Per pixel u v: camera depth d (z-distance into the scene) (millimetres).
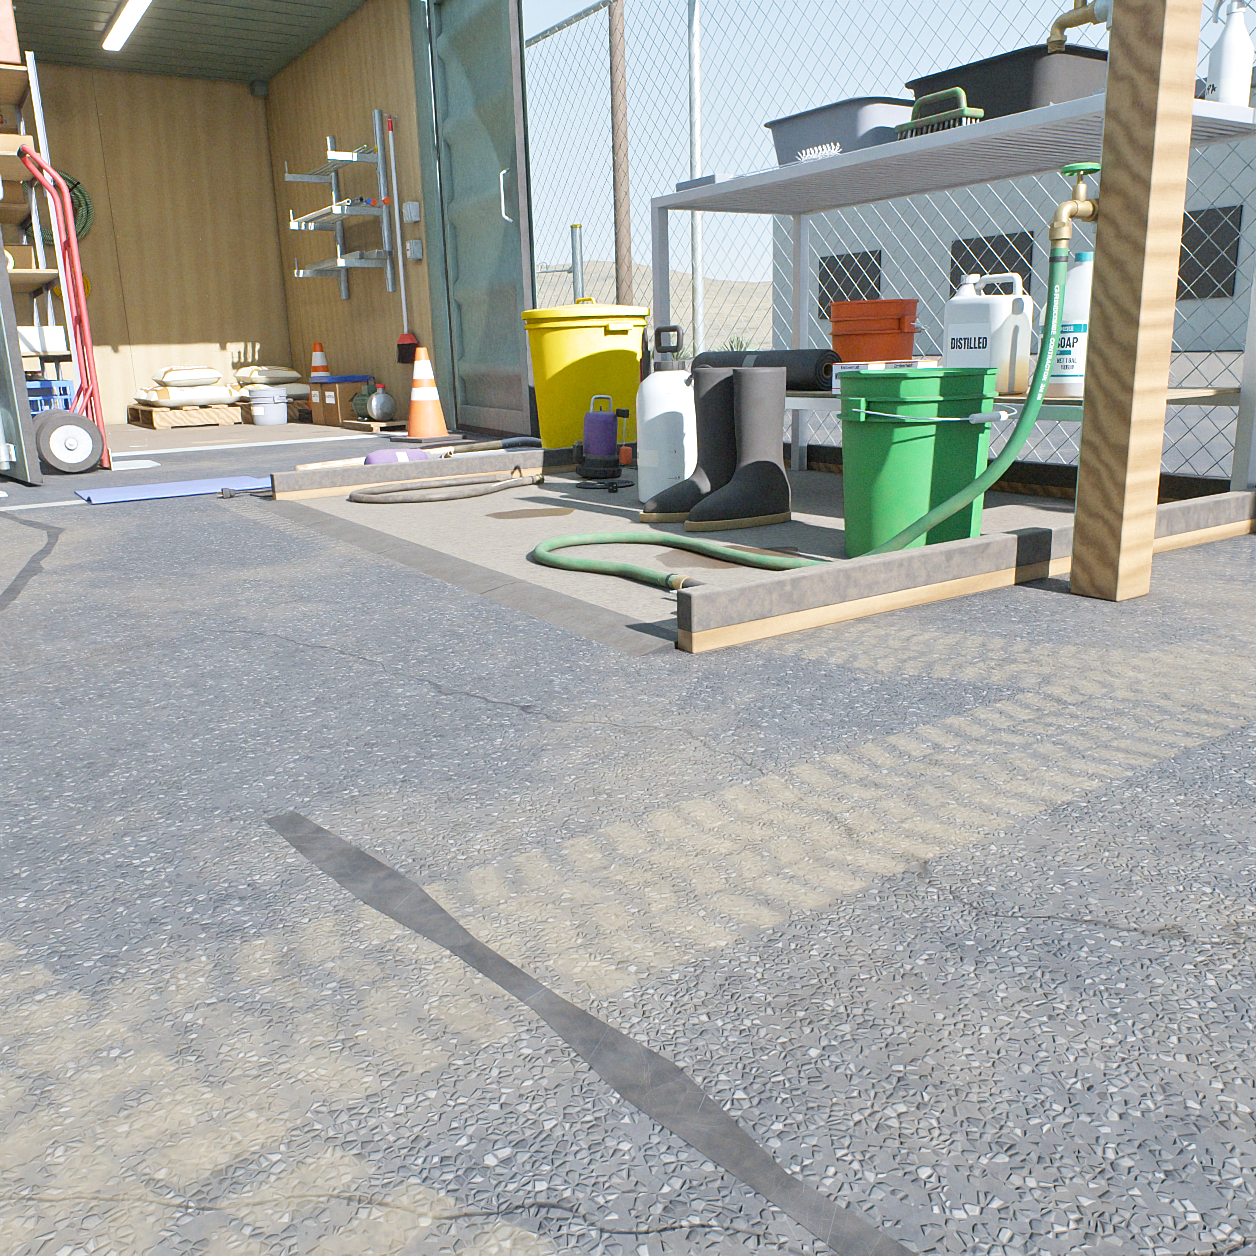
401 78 5921
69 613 1940
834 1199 561
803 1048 681
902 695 1349
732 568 2118
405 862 948
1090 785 1063
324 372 7296
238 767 1182
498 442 4526
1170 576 1951
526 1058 680
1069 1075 649
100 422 4467
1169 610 1715
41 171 5298
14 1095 661
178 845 996
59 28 6466
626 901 869
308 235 7636
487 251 5329
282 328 8352
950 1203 556
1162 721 1230
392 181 6247
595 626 1706
